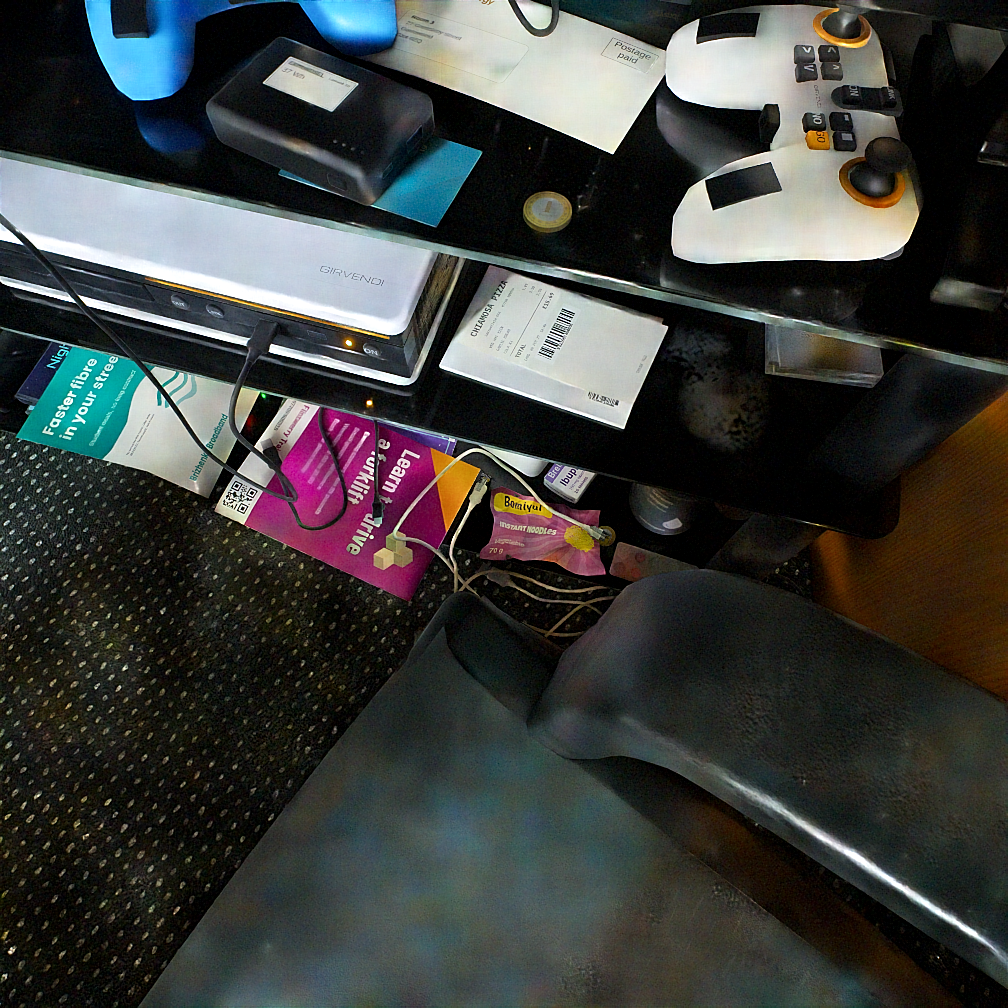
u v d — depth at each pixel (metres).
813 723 0.138
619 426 0.486
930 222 0.308
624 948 0.266
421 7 0.371
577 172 0.326
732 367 0.509
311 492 0.732
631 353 0.505
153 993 0.284
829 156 0.281
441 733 0.293
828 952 0.269
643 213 0.316
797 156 0.281
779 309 0.295
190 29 0.338
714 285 0.299
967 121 0.295
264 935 0.272
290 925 0.271
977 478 0.500
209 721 0.700
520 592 0.757
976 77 0.311
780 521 0.526
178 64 0.328
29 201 0.464
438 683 0.304
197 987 0.269
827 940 0.271
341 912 0.271
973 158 0.282
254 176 0.323
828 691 0.140
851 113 0.291
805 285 0.300
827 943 0.270
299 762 0.685
